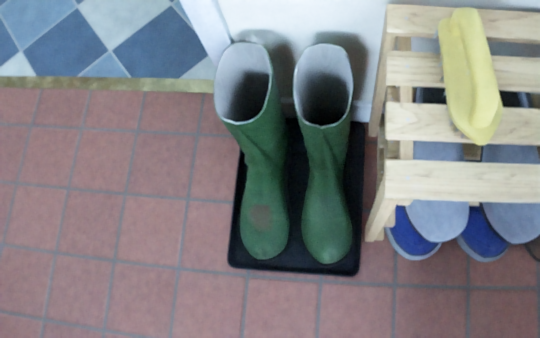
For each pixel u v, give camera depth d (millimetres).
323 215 902
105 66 1139
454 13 515
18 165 1060
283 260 939
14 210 1020
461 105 510
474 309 879
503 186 510
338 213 901
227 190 1004
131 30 1172
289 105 975
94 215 1003
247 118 880
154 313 919
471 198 508
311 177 885
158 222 988
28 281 957
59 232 994
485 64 474
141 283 943
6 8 1241
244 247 926
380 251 935
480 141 495
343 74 738
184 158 1037
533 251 817
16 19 1223
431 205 647
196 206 996
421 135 538
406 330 876
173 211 995
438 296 894
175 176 1023
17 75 1154
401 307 892
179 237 974
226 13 687
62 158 1058
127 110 1090
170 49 1142
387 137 545
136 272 952
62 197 1023
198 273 944
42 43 1183
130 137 1065
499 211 643
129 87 1108
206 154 1036
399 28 591
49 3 1231
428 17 594
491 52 732
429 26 589
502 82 555
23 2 1243
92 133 1076
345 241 897
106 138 1068
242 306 915
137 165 1039
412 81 564
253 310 911
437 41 717
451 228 643
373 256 933
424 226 649
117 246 975
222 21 692
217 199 998
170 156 1041
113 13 1197
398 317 886
